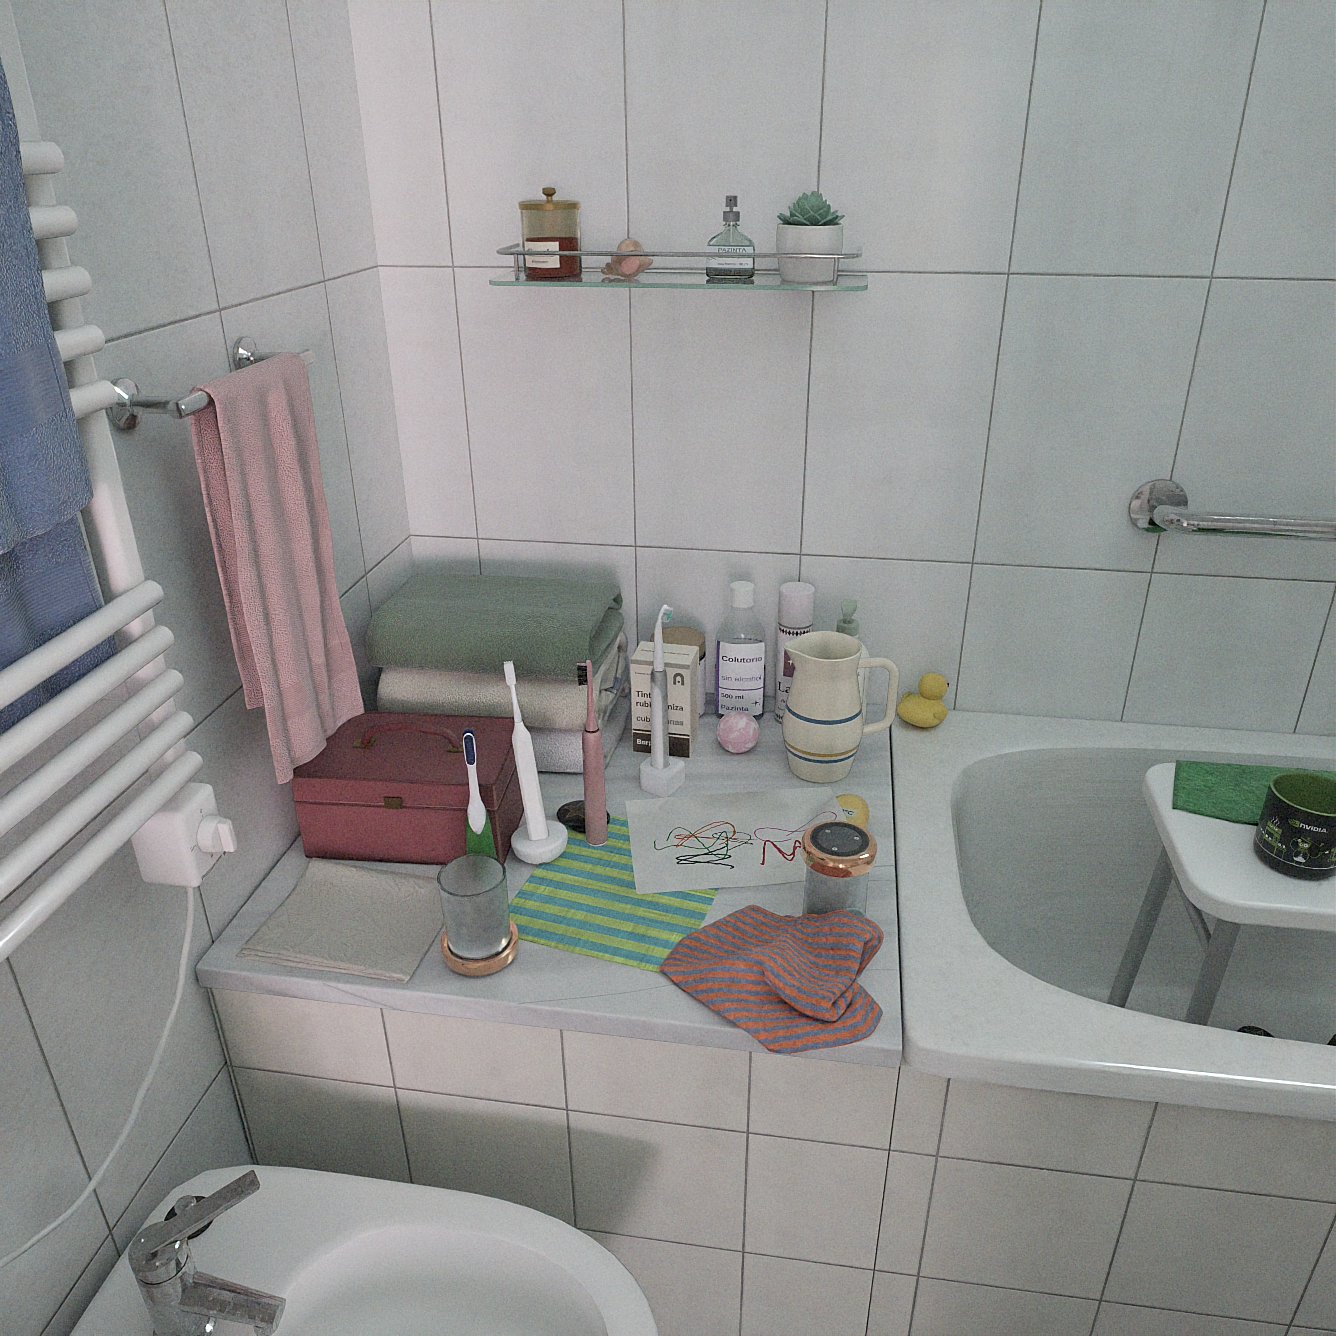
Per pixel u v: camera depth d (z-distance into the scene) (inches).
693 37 51.82
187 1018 45.47
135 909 41.50
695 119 53.41
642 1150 46.74
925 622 63.36
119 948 40.67
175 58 40.41
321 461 54.15
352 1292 41.69
